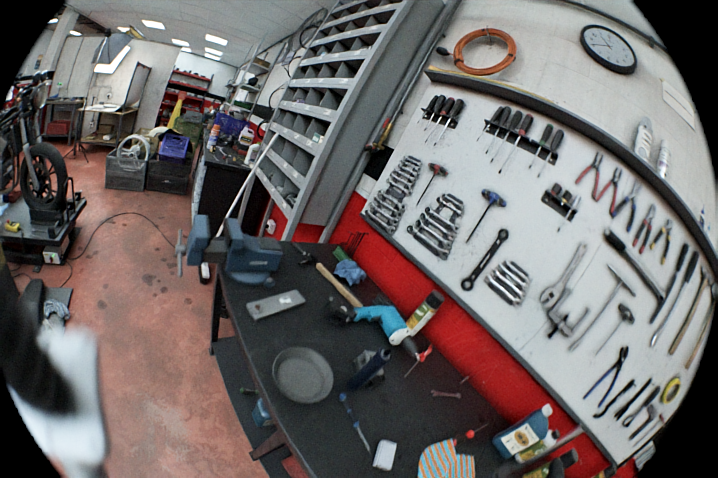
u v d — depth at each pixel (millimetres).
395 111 955
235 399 808
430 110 808
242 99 3820
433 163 845
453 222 776
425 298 792
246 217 1990
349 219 1215
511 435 380
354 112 933
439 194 825
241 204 1747
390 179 1002
